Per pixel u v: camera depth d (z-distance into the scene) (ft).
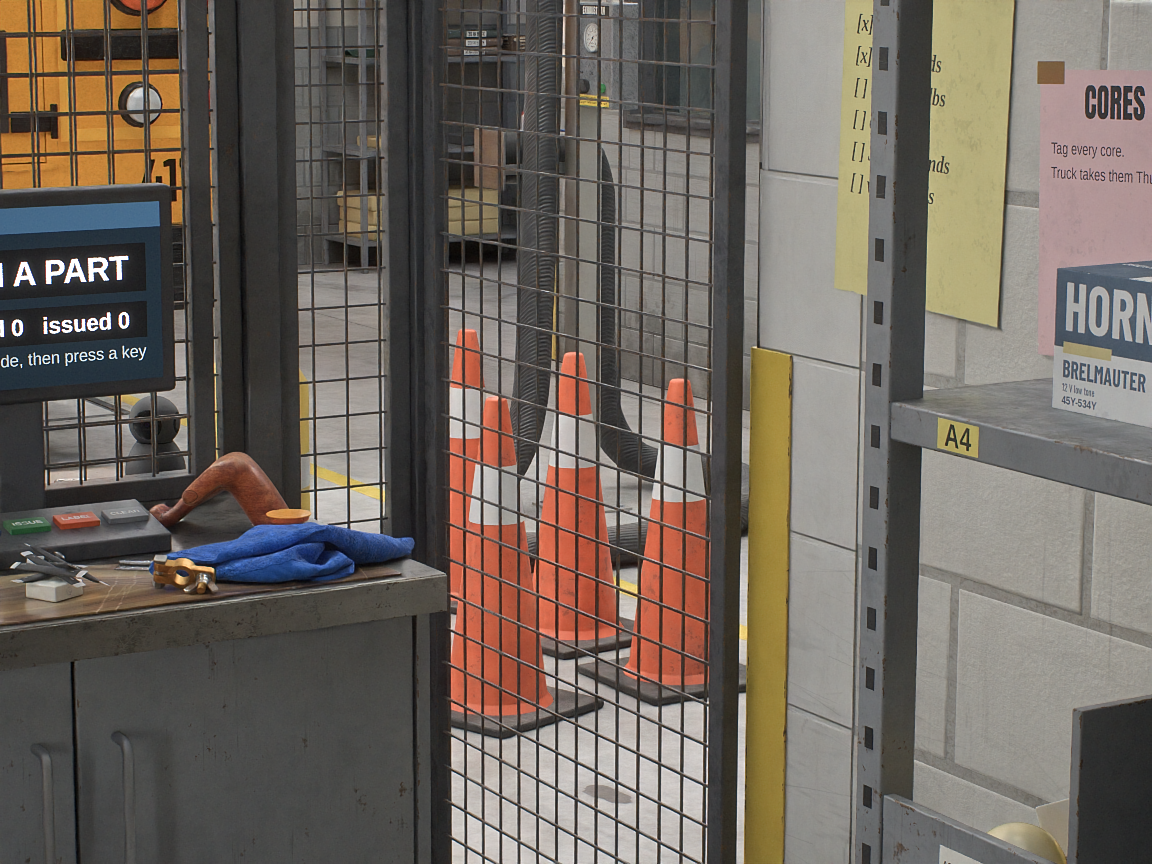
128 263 11.230
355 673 10.672
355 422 32.086
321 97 47.046
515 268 47.077
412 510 12.676
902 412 7.198
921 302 7.234
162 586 10.348
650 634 20.666
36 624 9.840
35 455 11.226
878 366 7.257
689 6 10.494
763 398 10.415
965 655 9.528
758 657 10.599
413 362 12.536
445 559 12.635
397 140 12.350
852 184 9.828
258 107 11.936
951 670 9.607
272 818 10.584
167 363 11.388
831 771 10.270
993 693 9.414
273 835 10.598
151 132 26.693
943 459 9.533
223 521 11.583
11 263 10.978
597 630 11.504
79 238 11.109
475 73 48.624
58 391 11.165
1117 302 6.902
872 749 7.431
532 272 26.495
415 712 10.854
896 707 7.400
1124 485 6.486
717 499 10.550
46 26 25.993
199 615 10.137
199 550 10.489
